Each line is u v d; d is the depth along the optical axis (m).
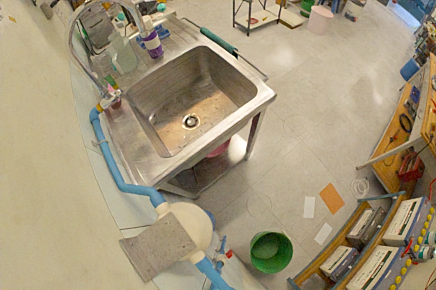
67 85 0.349
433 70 0.785
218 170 1.135
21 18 0.152
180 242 0.272
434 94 0.674
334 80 1.643
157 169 0.511
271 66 1.706
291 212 1.206
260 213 1.214
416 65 1.402
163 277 0.250
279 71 1.679
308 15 2.069
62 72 0.344
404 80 1.708
